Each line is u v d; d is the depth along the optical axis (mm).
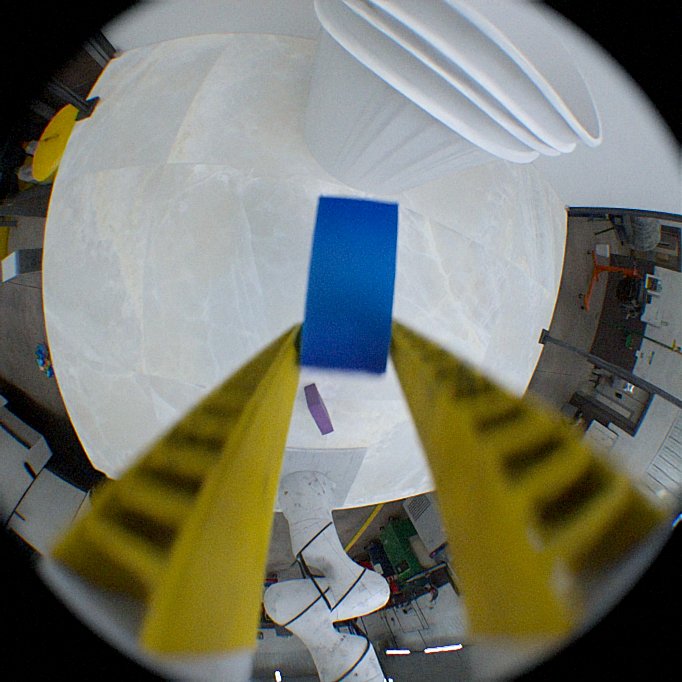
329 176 335
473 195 406
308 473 511
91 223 224
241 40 160
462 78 64
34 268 491
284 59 214
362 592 225
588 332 2782
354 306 74
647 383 204
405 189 337
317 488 480
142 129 195
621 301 1480
